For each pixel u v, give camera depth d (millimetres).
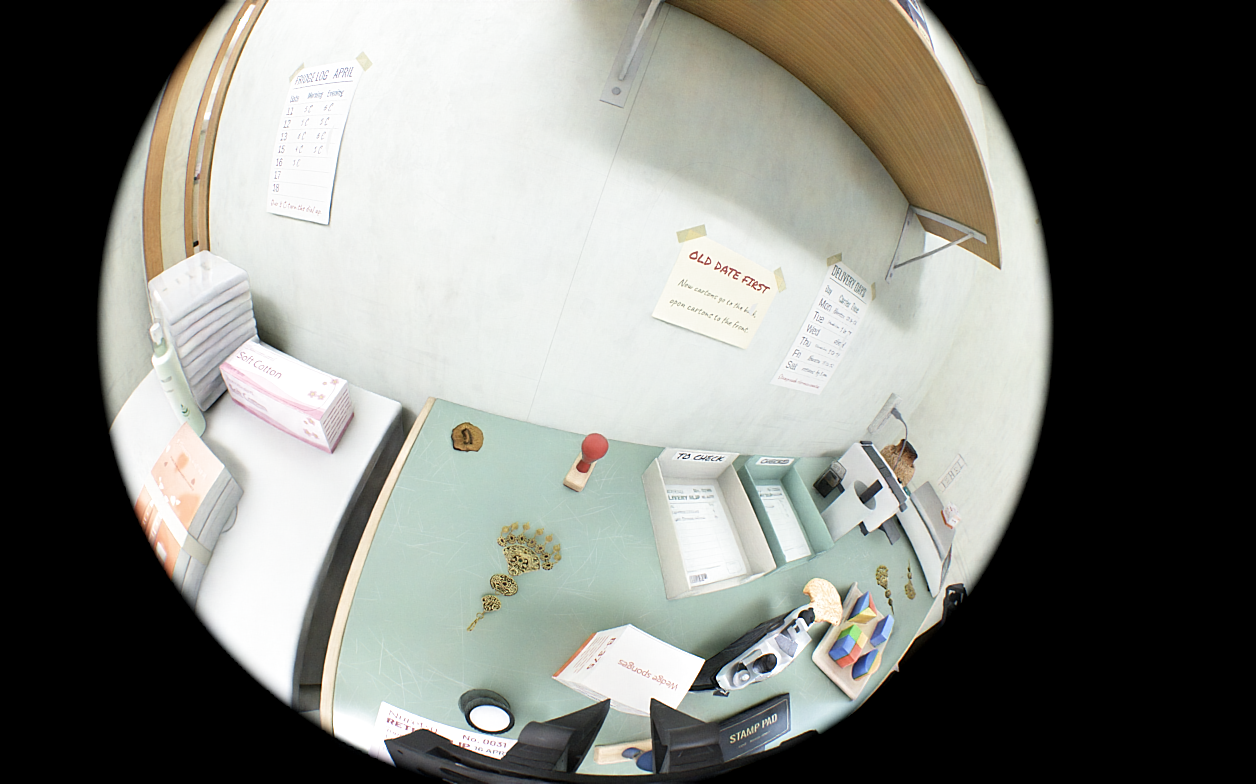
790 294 324
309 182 240
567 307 329
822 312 334
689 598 208
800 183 259
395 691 58
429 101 221
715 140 245
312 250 283
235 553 70
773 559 234
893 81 79
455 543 214
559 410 398
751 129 236
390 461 323
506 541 232
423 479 262
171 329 92
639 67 212
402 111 222
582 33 194
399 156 245
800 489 347
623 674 94
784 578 225
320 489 192
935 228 216
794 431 451
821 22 84
